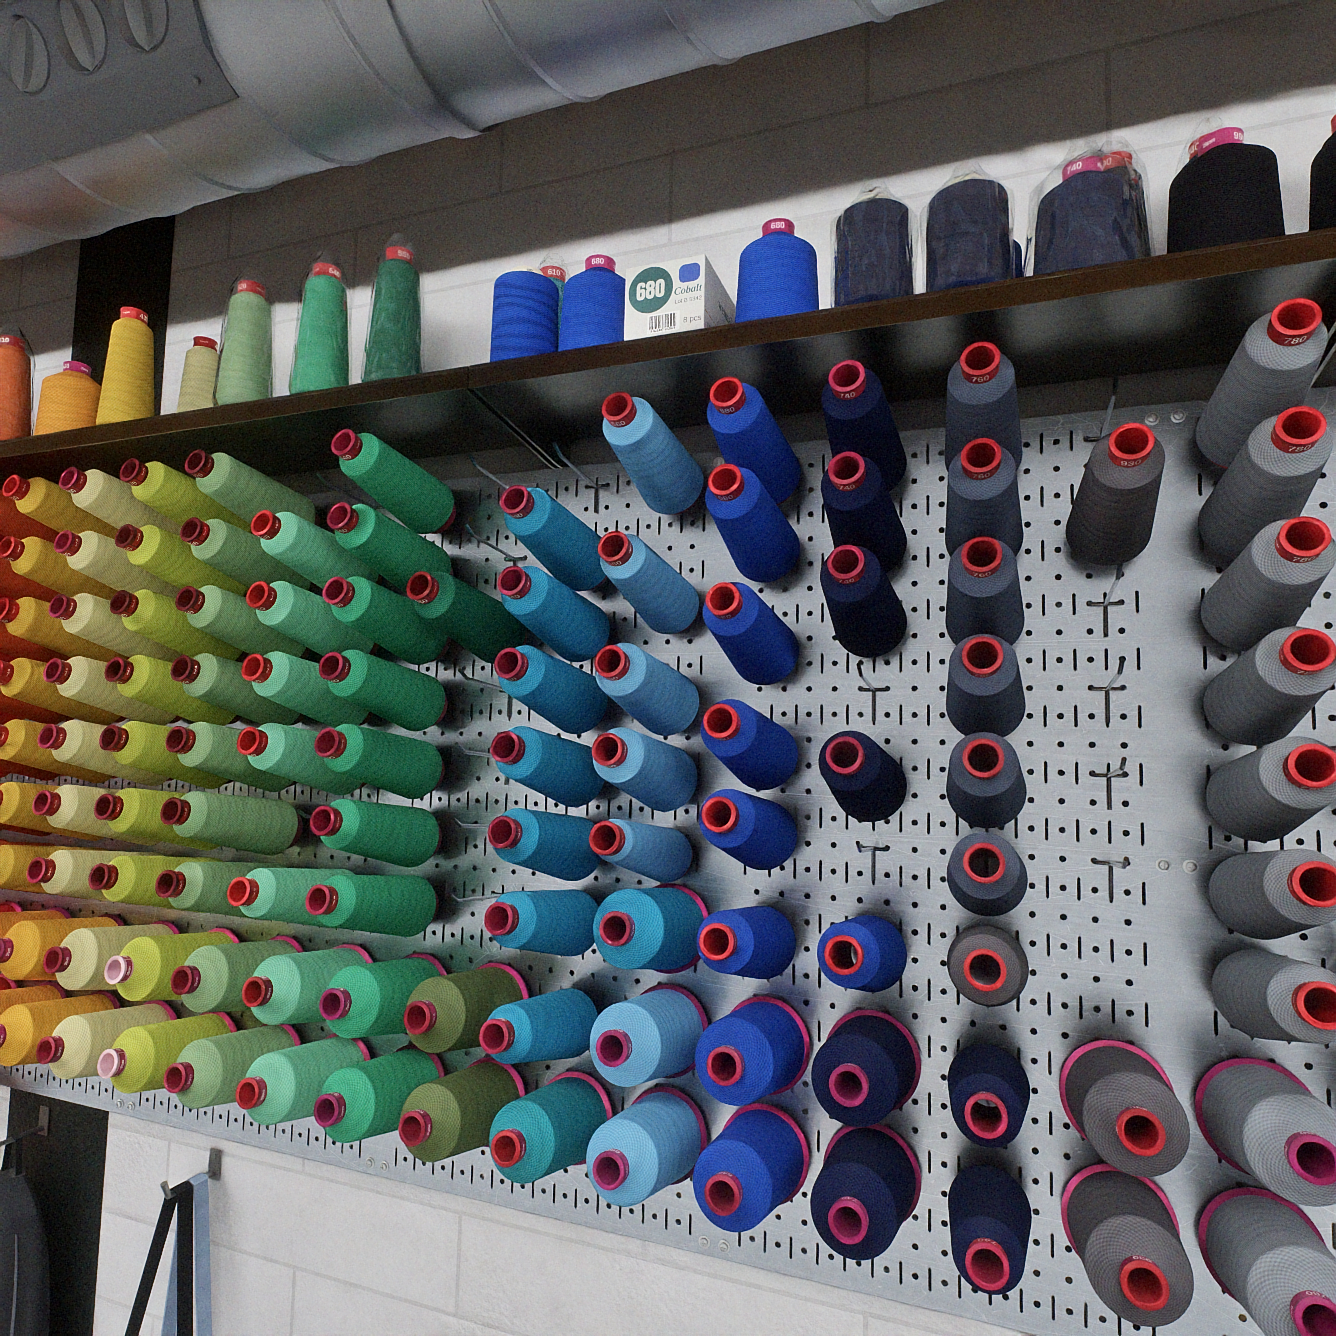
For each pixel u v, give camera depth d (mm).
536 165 1053
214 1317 1075
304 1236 1039
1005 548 660
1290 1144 570
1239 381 635
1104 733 760
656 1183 749
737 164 956
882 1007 806
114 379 1034
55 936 1067
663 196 987
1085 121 830
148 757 976
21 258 1396
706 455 917
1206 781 730
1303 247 581
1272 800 589
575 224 1025
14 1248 1128
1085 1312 745
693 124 981
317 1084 920
